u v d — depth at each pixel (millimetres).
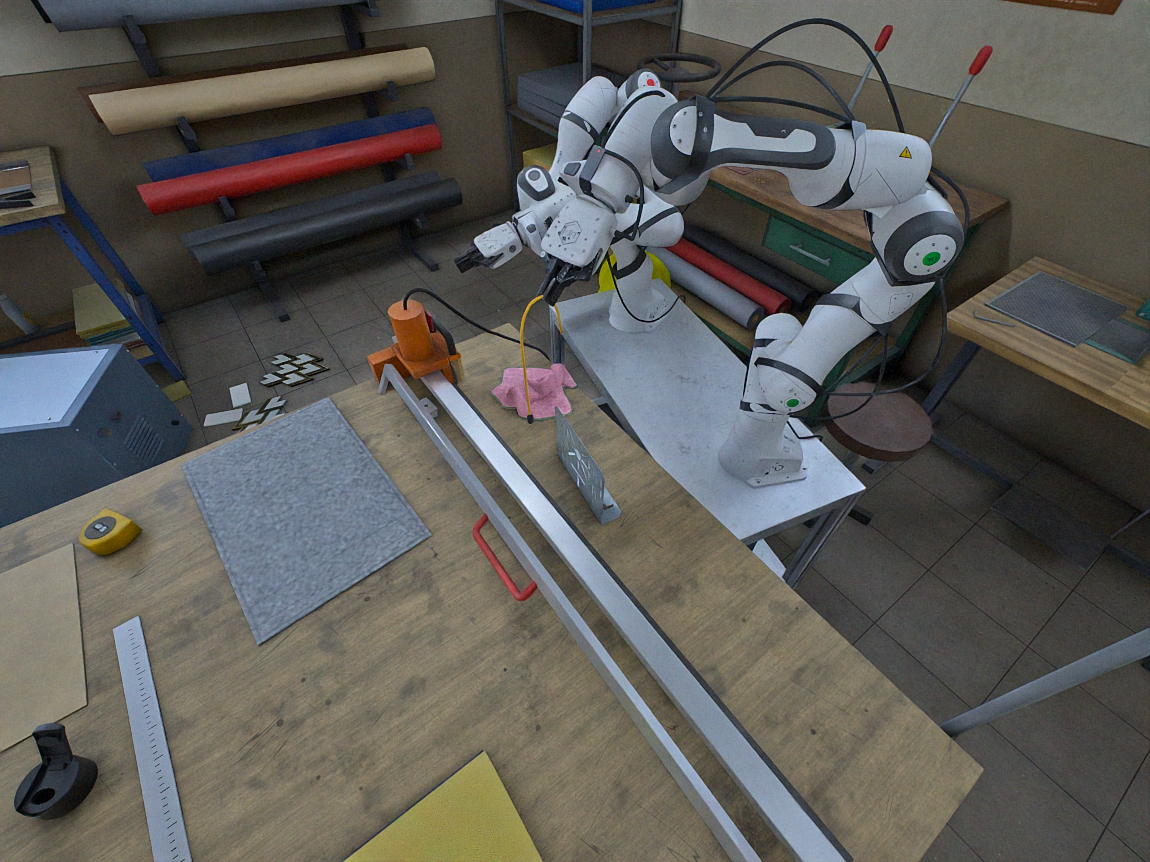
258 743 755
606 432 1160
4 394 1792
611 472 1084
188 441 2278
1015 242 1985
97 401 1823
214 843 681
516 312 2927
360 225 2837
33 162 2139
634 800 709
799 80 2361
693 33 2687
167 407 2179
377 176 3115
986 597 1805
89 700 795
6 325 2550
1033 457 2223
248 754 746
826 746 753
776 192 1986
